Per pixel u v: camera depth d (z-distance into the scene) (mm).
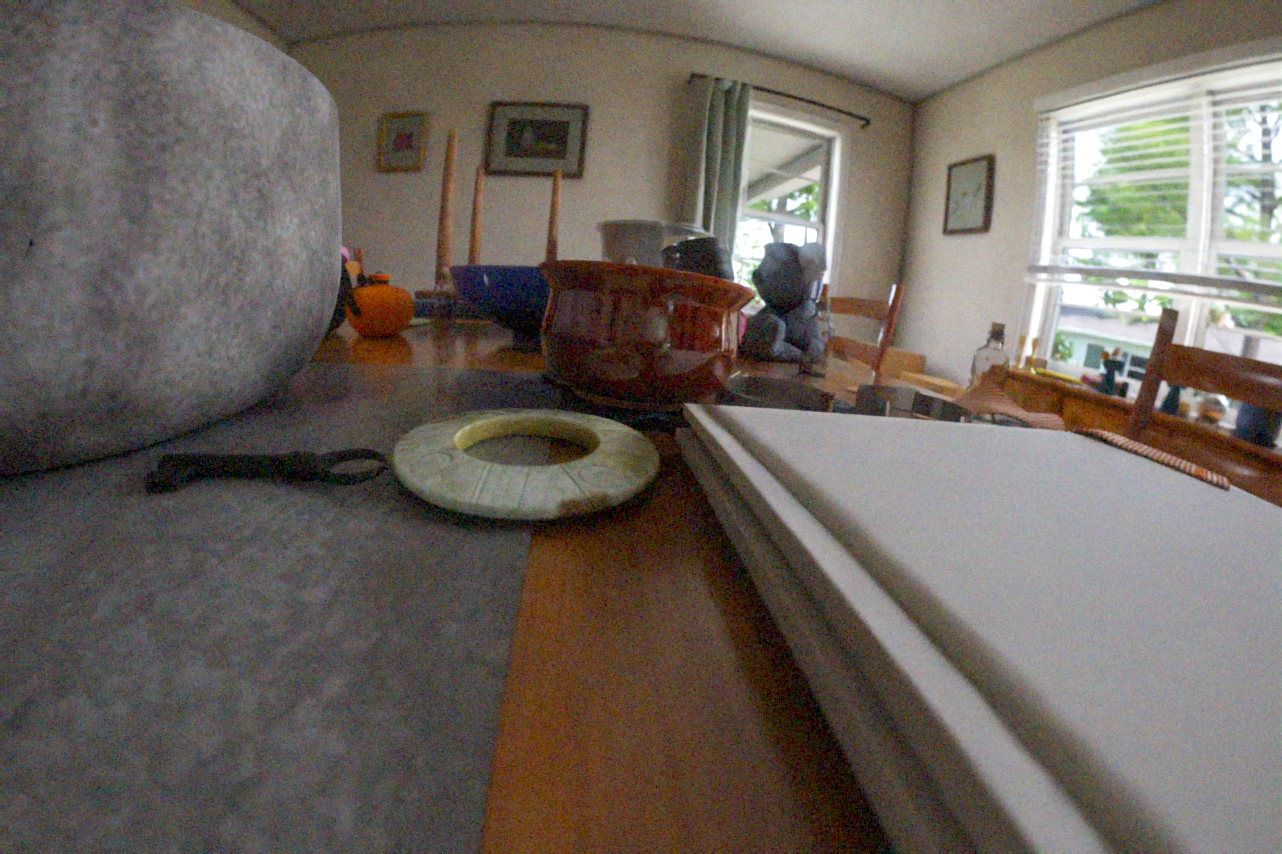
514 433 202
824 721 67
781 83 2080
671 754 61
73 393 84
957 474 130
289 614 76
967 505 105
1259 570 53
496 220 2238
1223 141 487
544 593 101
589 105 2053
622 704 71
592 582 107
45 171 56
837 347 1189
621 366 219
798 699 72
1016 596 64
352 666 68
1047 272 1347
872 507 102
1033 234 1430
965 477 128
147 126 80
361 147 2021
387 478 146
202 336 124
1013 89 1367
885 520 95
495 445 189
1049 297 1446
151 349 105
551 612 94
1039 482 126
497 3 1691
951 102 1807
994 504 106
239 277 133
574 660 81
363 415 211
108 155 72
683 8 1695
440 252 940
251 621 71
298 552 97
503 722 65
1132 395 997
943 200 2024
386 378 296
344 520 116
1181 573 61
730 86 1941
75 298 75
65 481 95
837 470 127
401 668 71
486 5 1702
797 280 608
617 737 64
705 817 50
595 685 75
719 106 1953
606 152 2168
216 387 143
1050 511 102
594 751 61
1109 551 76
